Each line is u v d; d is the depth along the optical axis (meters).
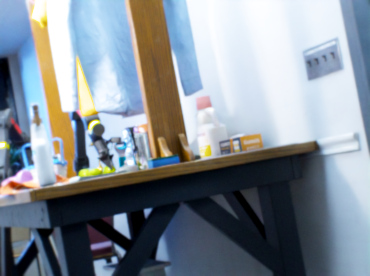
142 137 2.988
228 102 2.955
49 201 1.995
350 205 2.274
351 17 2.115
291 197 2.393
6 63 6.950
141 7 2.315
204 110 2.910
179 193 2.173
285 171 2.351
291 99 2.505
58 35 2.471
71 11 2.433
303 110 2.445
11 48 6.715
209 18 3.004
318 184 2.426
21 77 6.947
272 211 2.362
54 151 3.623
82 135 3.307
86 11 2.481
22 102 6.942
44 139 2.005
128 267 2.113
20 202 2.074
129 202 2.099
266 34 2.597
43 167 1.976
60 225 2.000
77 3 2.486
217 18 2.937
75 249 2.048
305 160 2.479
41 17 2.662
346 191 2.283
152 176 2.082
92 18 2.469
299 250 2.379
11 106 7.041
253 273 2.972
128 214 3.809
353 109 2.188
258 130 2.756
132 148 3.032
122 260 2.118
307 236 2.539
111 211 2.071
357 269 2.290
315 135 2.400
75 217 2.022
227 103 2.965
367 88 2.094
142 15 2.313
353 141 2.196
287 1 2.438
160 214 2.180
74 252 2.046
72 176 3.647
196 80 2.628
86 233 2.068
